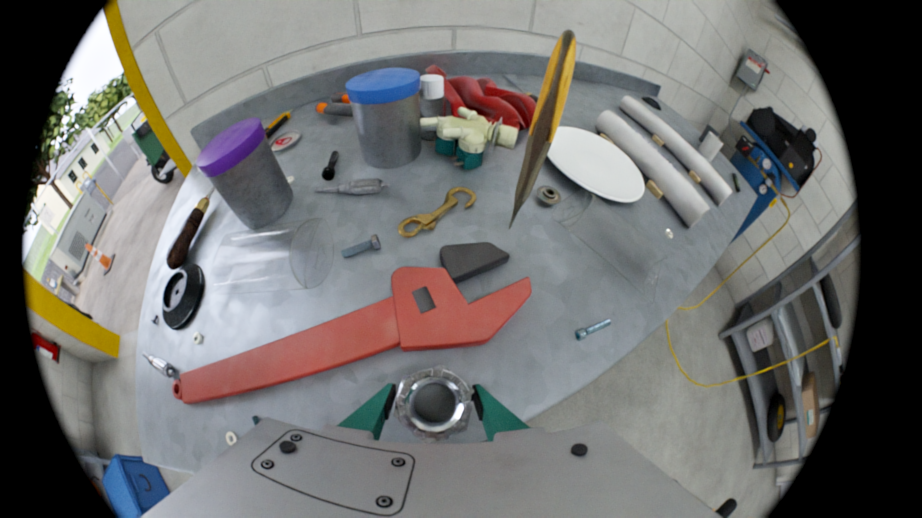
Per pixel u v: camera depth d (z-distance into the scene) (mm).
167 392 121
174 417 109
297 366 150
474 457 63
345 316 172
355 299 193
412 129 250
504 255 198
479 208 247
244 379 139
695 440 624
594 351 169
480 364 168
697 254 223
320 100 414
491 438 95
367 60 393
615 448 53
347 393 153
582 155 301
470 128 244
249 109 355
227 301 184
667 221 252
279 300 189
